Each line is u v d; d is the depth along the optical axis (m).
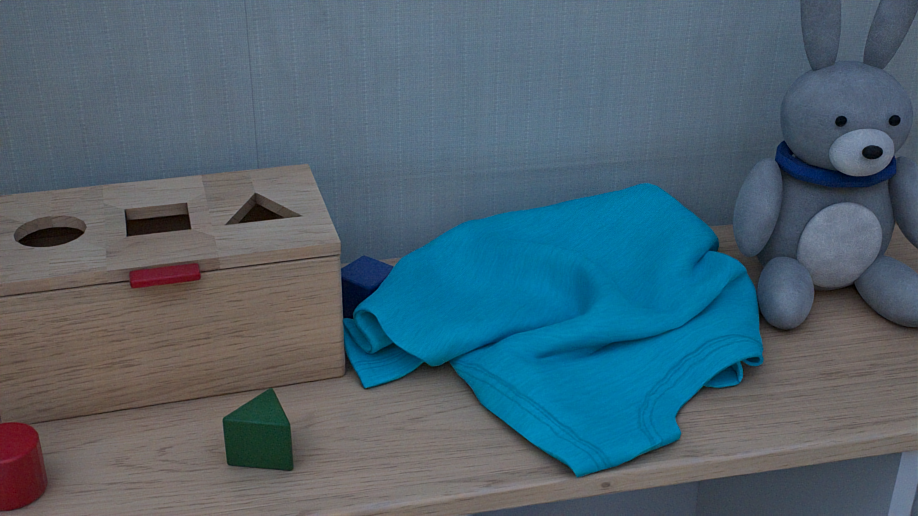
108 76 0.820
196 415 0.731
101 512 0.653
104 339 0.708
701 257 0.846
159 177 0.863
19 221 0.741
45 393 0.714
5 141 0.826
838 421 0.731
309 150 0.879
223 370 0.740
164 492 0.667
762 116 0.952
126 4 0.800
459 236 0.866
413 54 0.861
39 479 0.659
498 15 0.862
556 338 0.743
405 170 0.904
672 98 0.926
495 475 0.683
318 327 0.745
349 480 0.678
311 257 0.720
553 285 0.820
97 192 0.779
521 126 0.908
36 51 0.801
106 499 0.662
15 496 0.649
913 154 1.002
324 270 0.727
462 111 0.891
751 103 0.944
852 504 0.806
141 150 0.850
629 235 0.867
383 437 0.713
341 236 0.918
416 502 0.665
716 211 0.985
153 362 0.724
